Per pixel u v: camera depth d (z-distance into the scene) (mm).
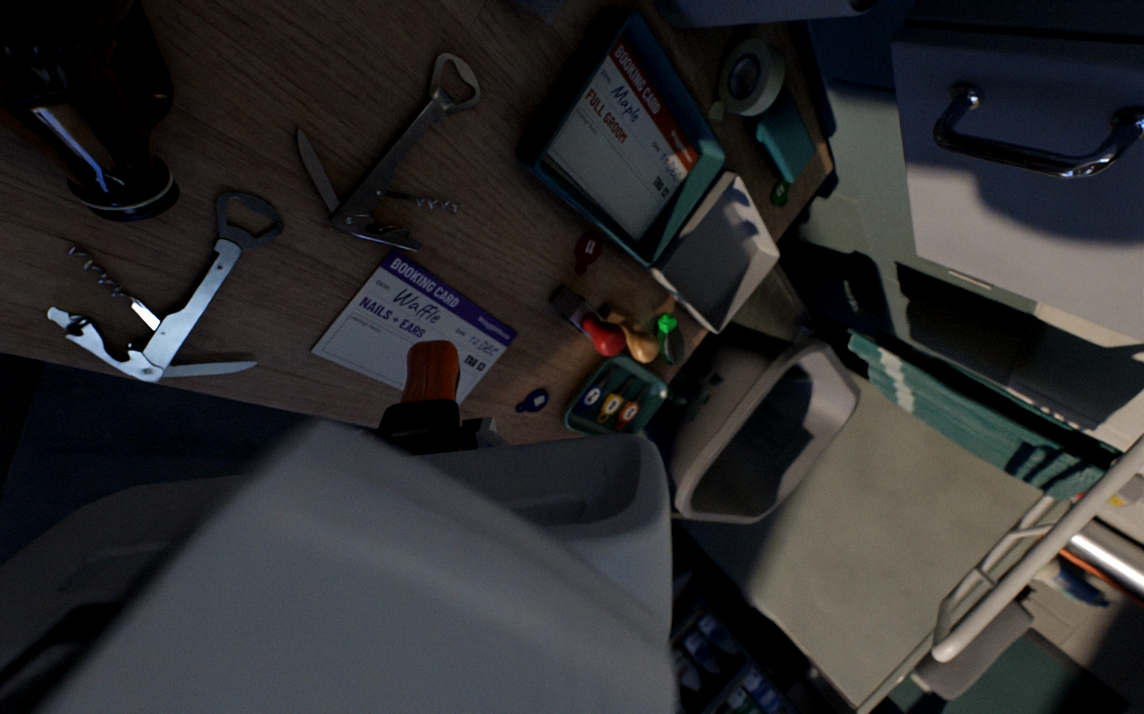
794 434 1092
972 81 276
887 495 1193
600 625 61
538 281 429
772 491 1089
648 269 485
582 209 374
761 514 1055
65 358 267
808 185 591
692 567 1761
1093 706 2291
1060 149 277
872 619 1140
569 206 405
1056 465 584
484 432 208
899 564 1140
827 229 798
